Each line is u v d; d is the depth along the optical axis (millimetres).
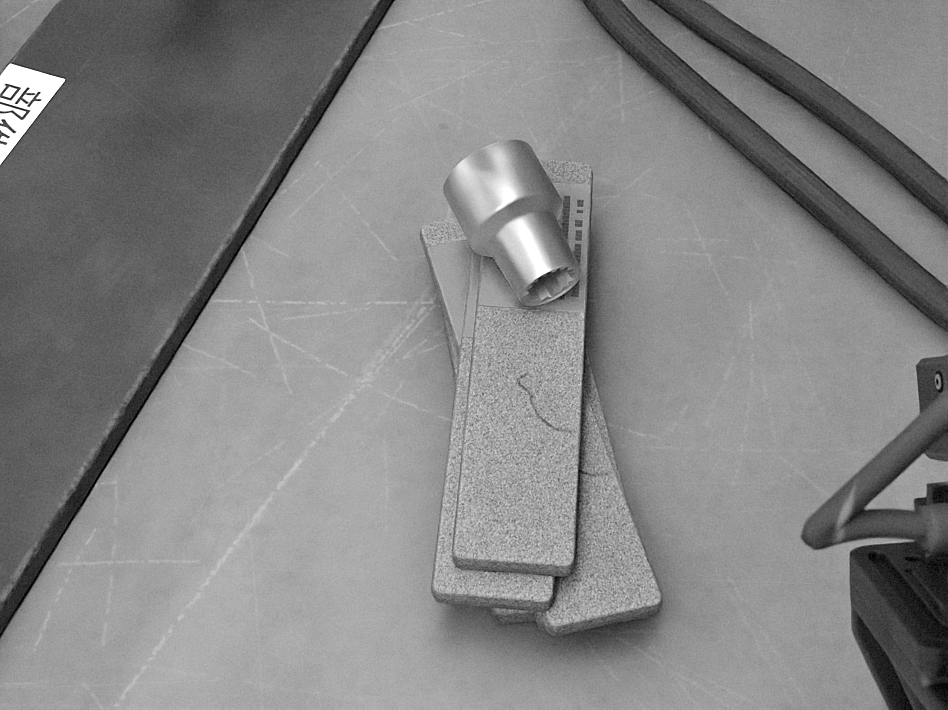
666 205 583
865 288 562
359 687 469
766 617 485
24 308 536
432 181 588
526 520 463
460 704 466
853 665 476
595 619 461
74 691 466
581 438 497
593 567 470
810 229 577
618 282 561
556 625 459
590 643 478
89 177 572
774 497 510
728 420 527
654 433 524
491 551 457
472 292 521
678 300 557
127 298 540
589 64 626
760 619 484
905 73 626
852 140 599
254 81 602
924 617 304
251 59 609
